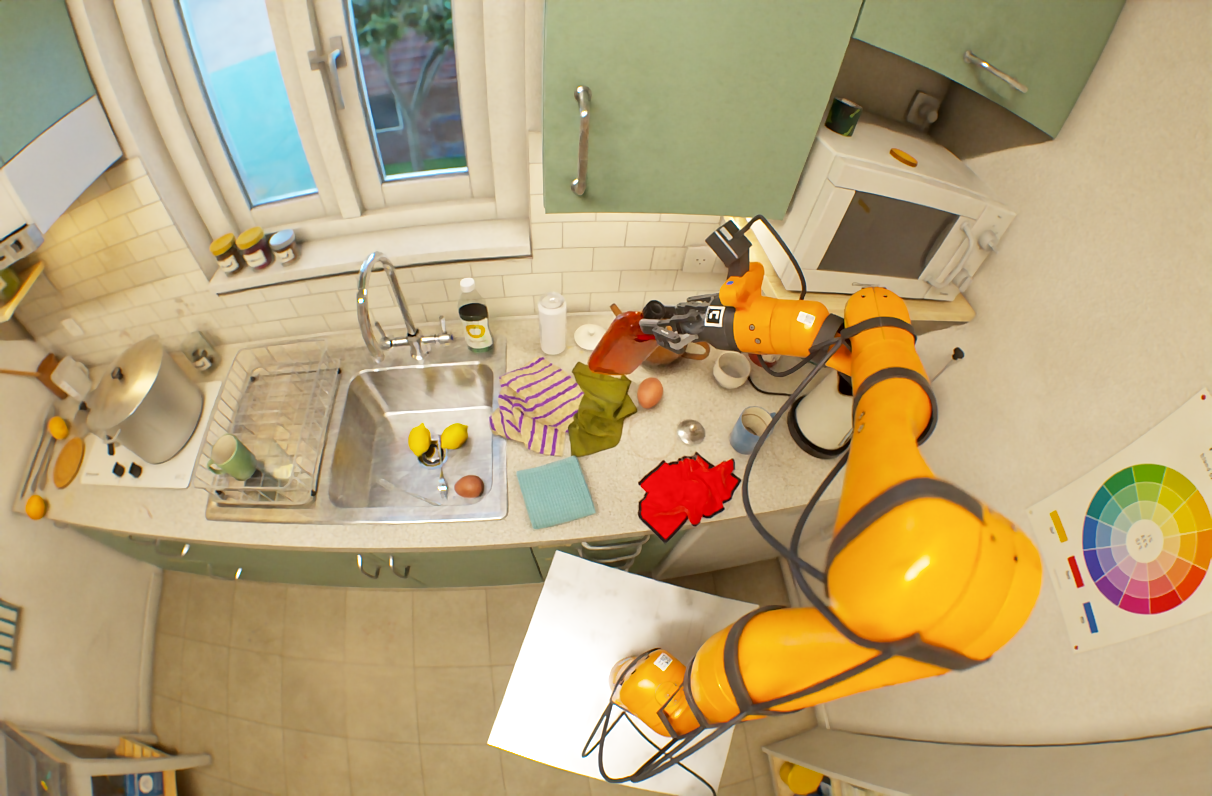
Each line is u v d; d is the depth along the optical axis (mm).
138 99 433
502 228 968
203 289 821
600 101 440
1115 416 436
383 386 1060
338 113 698
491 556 1038
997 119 581
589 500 857
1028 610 133
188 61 462
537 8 545
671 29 373
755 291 514
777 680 255
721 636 326
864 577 167
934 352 894
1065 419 544
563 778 1148
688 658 729
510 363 1058
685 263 1066
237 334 979
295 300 943
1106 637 384
